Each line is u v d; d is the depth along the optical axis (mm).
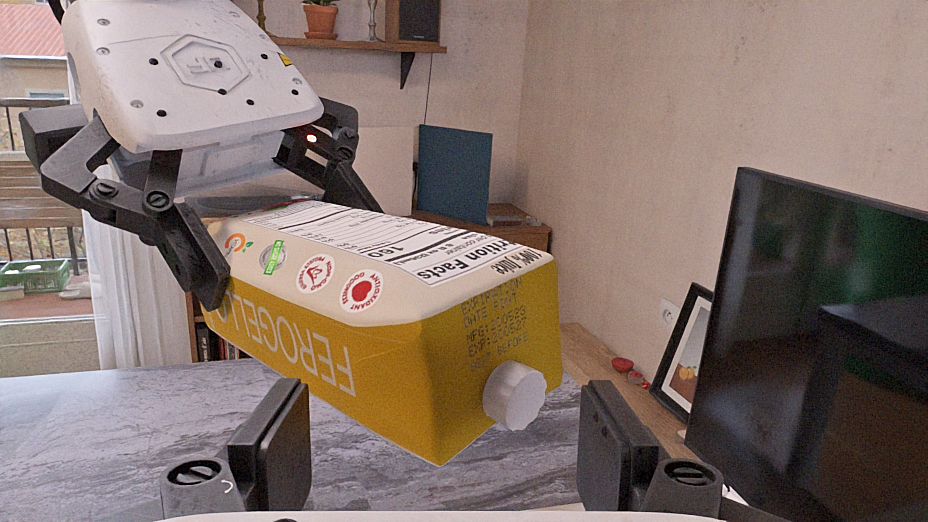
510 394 193
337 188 321
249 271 245
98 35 277
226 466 113
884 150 996
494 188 2487
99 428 744
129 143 261
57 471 663
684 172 1487
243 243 261
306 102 312
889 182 991
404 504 648
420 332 176
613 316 1830
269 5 2026
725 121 1345
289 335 227
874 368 813
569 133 2035
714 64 1367
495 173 2468
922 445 754
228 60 304
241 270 249
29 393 807
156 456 700
